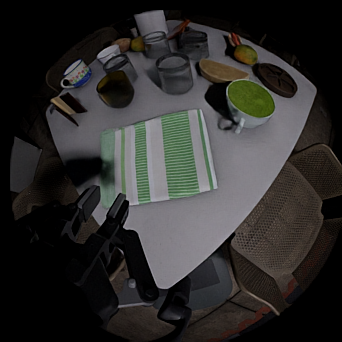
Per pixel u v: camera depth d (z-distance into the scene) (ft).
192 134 0.950
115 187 0.979
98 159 1.075
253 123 0.816
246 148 0.952
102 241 0.289
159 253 0.896
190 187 0.898
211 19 5.093
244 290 1.000
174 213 0.934
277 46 3.757
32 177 4.139
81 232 1.989
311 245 1.489
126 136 1.039
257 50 1.146
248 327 2.334
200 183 0.879
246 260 1.590
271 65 0.997
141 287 0.240
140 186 0.957
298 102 0.965
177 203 0.943
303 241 1.572
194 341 2.443
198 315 2.719
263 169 0.912
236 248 1.693
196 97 1.071
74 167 1.100
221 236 0.872
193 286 2.057
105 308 0.173
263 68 1.013
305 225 1.590
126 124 1.099
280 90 0.931
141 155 0.991
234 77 0.971
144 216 0.952
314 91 0.965
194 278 2.087
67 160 1.128
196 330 2.577
